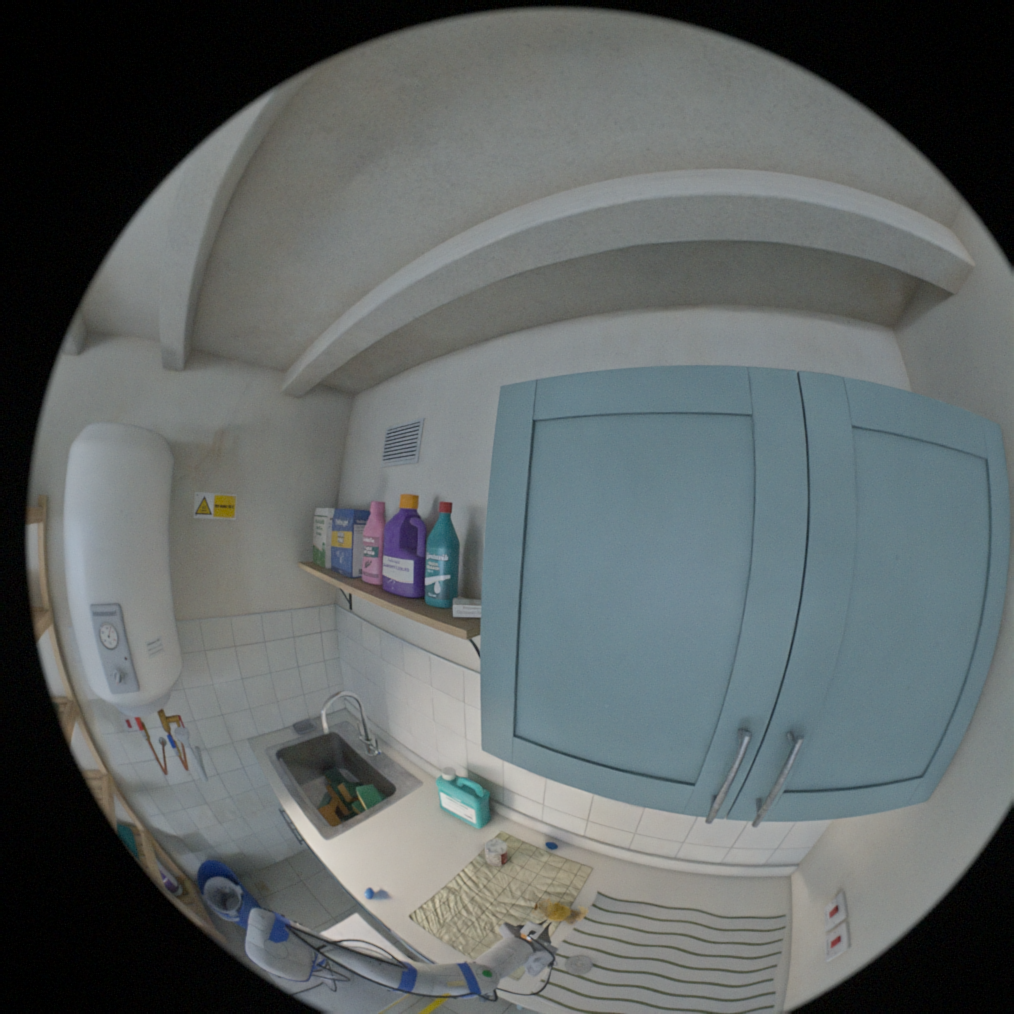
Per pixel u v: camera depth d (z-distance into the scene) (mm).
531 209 344
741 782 299
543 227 348
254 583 889
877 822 205
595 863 608
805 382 281
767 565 312
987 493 132
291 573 1059
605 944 292
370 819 638
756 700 307
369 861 462
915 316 238
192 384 510
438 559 737
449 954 220
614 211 300
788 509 301
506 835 716
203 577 667
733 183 197
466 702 879
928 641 193
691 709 350
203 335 429
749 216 235
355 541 935
